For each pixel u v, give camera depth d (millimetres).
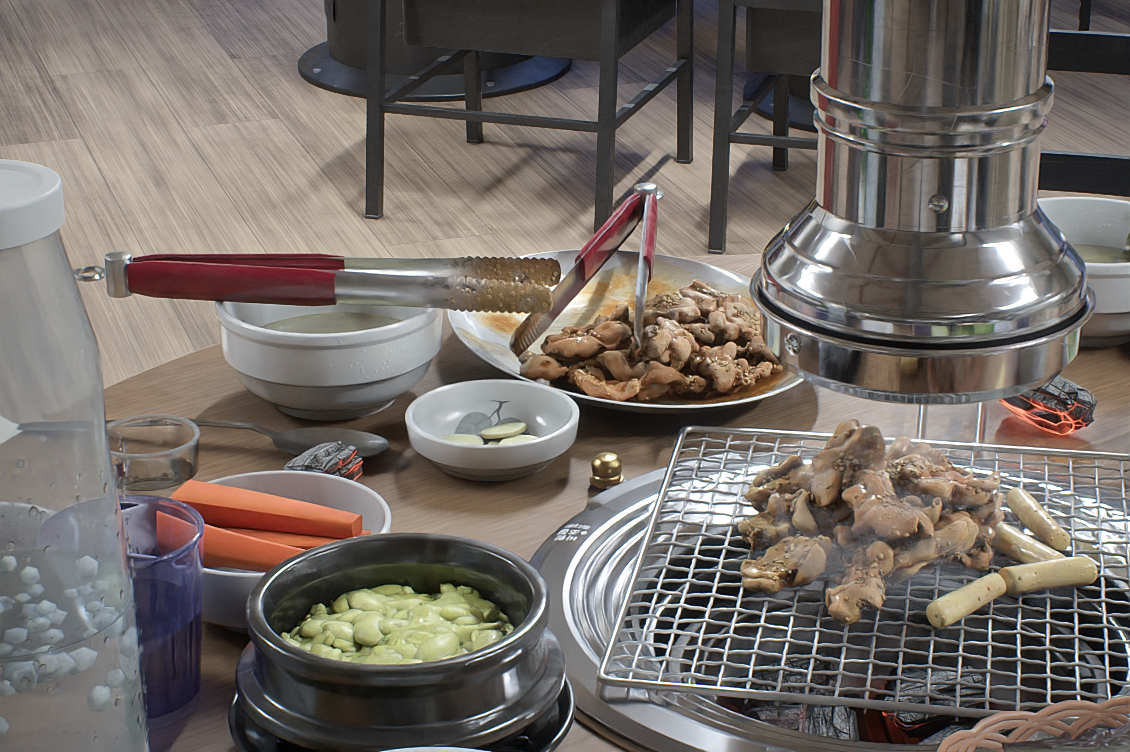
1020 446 1306
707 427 1299
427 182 4127
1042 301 1037
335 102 4586
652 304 1437
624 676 1068
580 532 1196
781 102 4119
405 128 4424
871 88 1021
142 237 3877
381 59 3883
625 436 1323
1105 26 5062
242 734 1003
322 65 4733
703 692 1040
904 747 1018
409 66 4621
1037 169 1055
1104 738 916
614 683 1046
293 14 5220
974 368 1033
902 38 1006
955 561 1140
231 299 1343
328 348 1301
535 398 1323
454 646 994
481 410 1330
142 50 4953
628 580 1143
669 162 4219
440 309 1345
